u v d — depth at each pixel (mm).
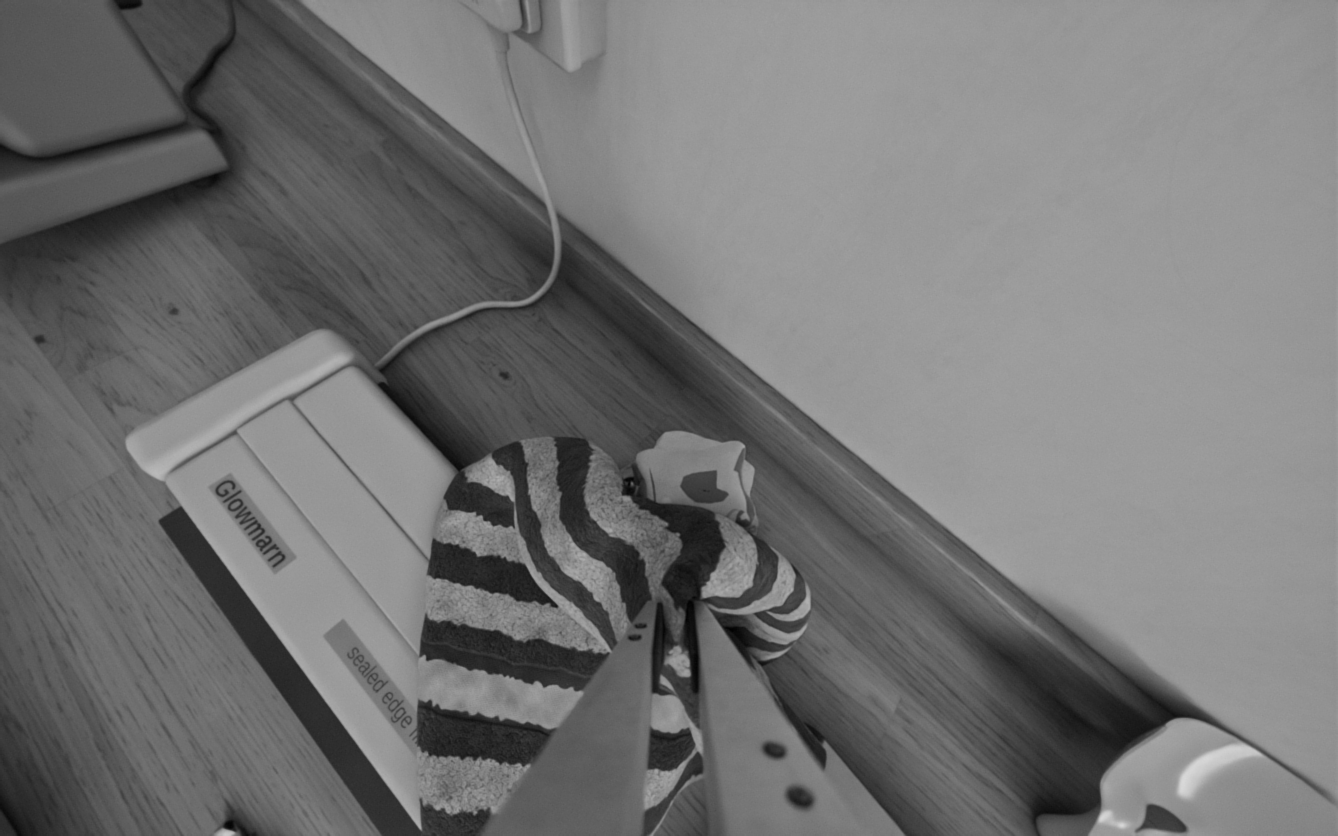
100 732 223
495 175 370
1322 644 177
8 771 212
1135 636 242
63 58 287
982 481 243
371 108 449
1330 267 114
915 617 318
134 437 229
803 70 168
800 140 187
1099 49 116
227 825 214
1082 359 168
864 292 215
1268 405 140
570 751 63
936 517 292
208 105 432
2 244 332
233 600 230
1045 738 296
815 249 218
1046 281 159
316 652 202
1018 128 137
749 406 327
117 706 228
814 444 303
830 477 315
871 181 178
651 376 375
